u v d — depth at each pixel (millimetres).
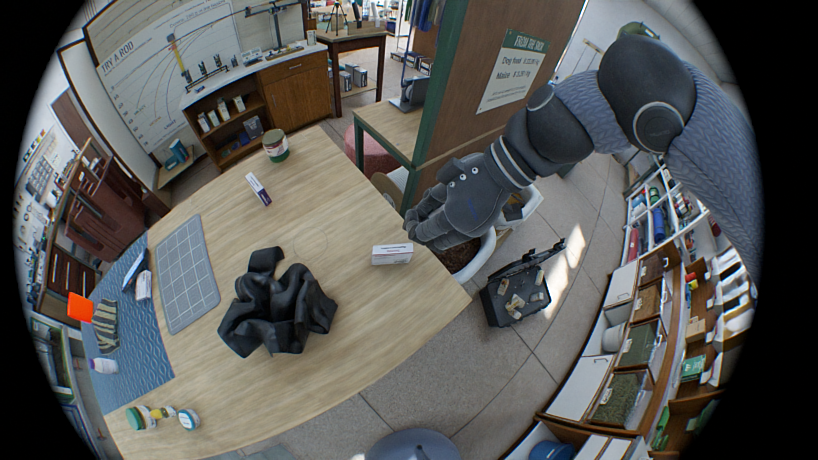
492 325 1137
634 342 587
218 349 324
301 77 1447
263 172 562
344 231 494
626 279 1052
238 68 1152
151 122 960
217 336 338
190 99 942
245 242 455
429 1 1955
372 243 486
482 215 202
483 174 201
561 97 112
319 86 1628
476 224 209
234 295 391
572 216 1711
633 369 461
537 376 1005
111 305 252
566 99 108
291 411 289
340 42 1373
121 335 234
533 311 1110
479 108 582
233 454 560
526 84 643
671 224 1077
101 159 673
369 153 1364
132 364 209
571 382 831
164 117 1046
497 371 1042
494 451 737
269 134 531
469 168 215
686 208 644
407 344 385
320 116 1907
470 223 211
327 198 534
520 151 169
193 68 970
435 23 2098
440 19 1969
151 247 400
